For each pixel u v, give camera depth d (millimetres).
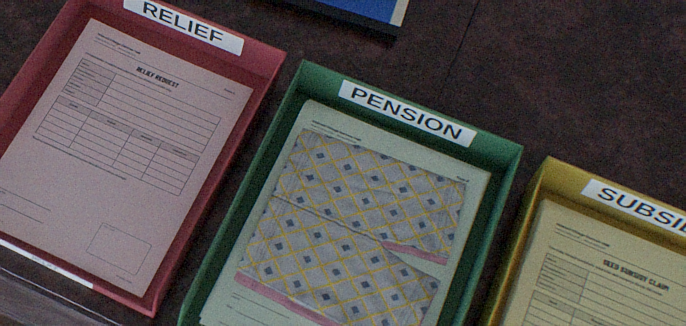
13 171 1227
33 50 1248
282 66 1267
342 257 1151
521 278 1151
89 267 1165
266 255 1149
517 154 1192
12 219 1195
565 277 1153
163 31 1324
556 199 1219
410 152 1222
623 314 1132
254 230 1169
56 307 1171
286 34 1338
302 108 1252
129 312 1146
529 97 1294
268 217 1172
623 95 1297
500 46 1333
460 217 1180
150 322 1141
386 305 1123
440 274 1147
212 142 1249
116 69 1300
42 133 1253
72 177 1223
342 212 1178
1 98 1213
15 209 1202
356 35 1338
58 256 1171
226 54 1300
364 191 1192
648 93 1299
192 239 1168
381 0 1349
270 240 1158
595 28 1349
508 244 1176
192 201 1208
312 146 1220
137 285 1155
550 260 1163
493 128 1271
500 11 1361
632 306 1137
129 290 1152
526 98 1293
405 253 1159
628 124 1276
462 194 1188
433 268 1150
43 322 1220
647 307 1136
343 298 1126
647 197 1158
